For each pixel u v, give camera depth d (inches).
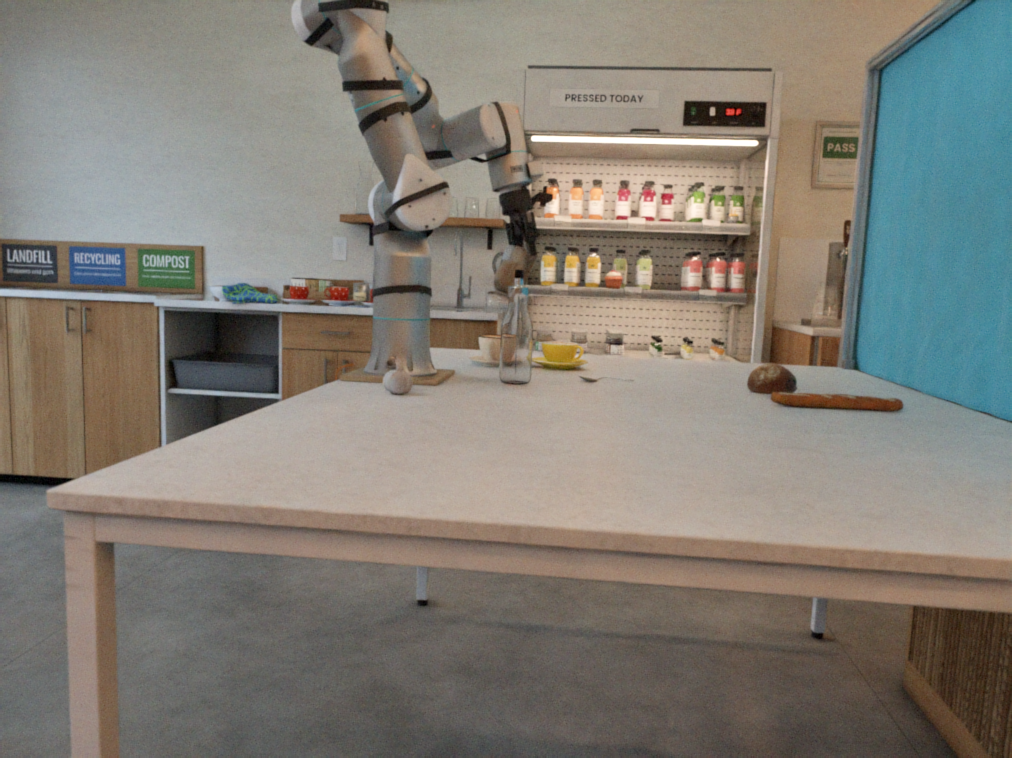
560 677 84.02
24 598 98.58
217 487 32.14
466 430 46.10
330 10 59.03
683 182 138.88
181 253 154.89
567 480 35.43
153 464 35.46
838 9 138.45
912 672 82.62
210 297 150.82
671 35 141.72
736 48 140.89
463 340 130.91
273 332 155.29
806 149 141.75
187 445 39.49
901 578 27.93
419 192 61.87
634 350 142.67
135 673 81.51
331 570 111.70
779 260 144.06
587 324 143.53
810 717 78.03
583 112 117.91
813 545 27.78
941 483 37.55
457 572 112.76
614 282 128.33
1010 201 59.31
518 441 43.54
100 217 156.46
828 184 141.68
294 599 101.36
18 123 155.83
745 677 85.54
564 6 142.95
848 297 91.05
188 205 154.38
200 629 91.97
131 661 83.95
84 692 32.15
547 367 80.36
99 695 32.15
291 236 153.07
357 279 152.78
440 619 97.10
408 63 65.97
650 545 28.40
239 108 151.09
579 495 33.02
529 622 97.21
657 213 139.95
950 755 72.49
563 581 110.90
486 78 145.84
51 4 152.31
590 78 117.23
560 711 77.39
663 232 140.24
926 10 137.06
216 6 149.20
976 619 70.17
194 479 33.22
